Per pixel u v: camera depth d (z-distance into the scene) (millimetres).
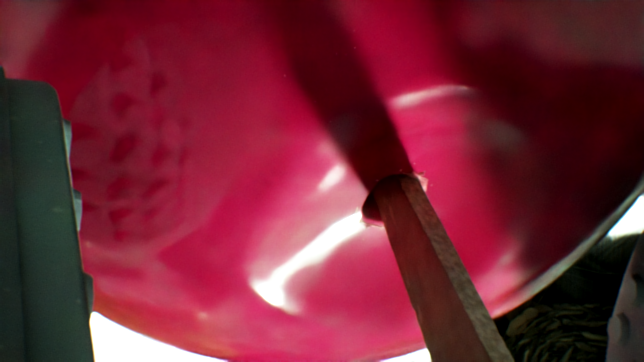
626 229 253
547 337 250
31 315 62
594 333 253
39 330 61
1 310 60
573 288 259
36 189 72
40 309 62
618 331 118
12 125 77
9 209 68
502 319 258
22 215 69
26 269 65
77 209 74
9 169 72
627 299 117
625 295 117
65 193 72
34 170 73
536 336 251
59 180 73
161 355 232
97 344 225
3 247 65
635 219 252
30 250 66
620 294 120
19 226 68
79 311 63
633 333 117
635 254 118
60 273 65
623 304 119
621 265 259
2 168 72
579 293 261
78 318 62
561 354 248
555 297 259
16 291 62
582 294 261
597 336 252
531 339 252
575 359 247
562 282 257
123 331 225
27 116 78
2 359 57
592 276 258
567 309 258
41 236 68
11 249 65
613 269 259
